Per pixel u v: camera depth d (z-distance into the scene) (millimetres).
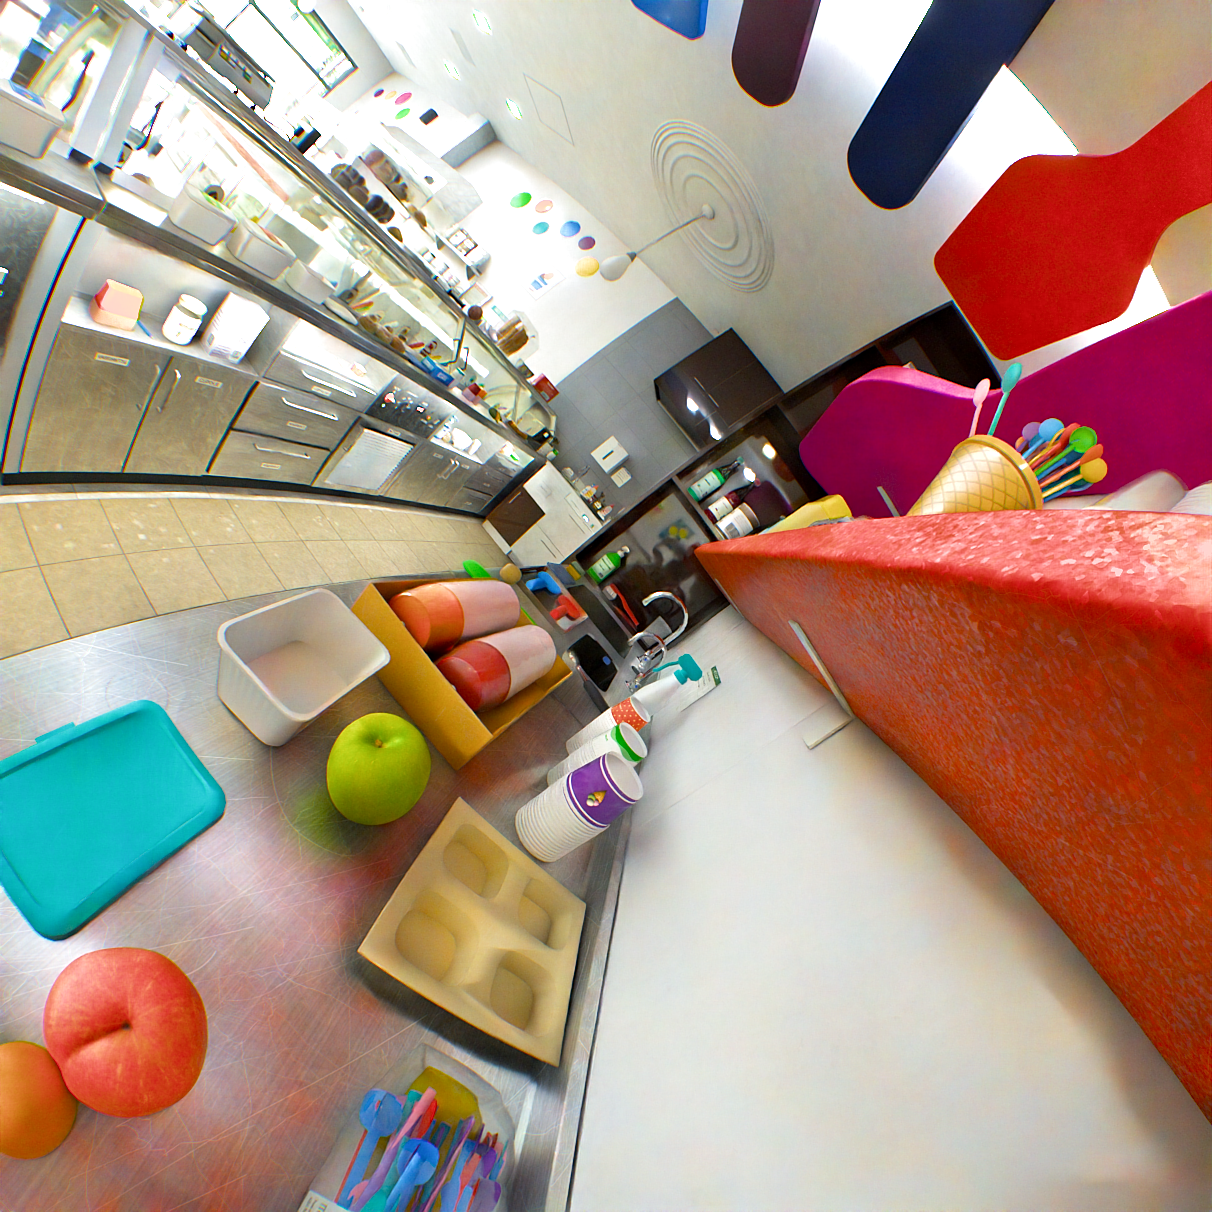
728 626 1431
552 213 2816
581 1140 242
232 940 174
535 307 3314
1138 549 57
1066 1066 117
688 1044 275
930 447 744
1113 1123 83
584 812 474
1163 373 220
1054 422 258
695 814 563
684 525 1813
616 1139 230
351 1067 190
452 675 474
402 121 1893
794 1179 152
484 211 2736
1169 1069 80
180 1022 95
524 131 1918
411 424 1834
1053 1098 110
